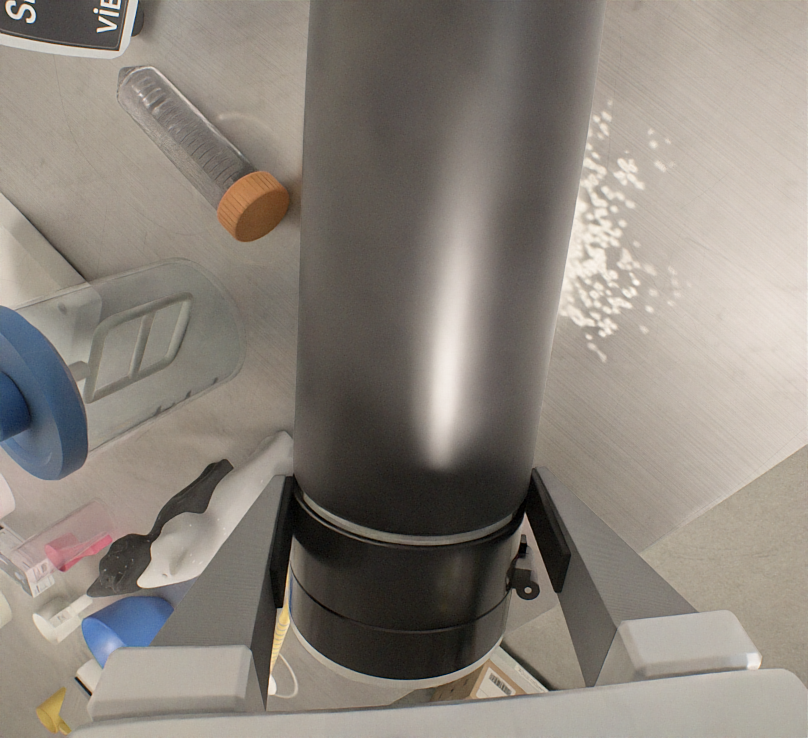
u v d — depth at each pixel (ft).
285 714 0.265
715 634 0.339
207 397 1.229
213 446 1.291
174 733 0.254
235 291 1.058
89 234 1.215
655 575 0.402
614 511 0.842
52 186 1.219
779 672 0.293
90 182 1.146
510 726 0.264
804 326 0.627
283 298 1.005
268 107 0.865
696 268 0.661
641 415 0.764
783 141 0.571
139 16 0.905
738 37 0.556
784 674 0.292
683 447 0.753
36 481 1.928
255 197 0.823
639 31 0.596
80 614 2.268
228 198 0.828
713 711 0.273
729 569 3.961
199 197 1.009
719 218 0.629
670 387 0.730
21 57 1.103
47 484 1.885
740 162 0.598
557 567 0.451
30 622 2.692
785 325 0.637
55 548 1.874
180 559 0.862
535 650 5.231
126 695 0.292
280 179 0.907
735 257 0.636
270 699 1.677
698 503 0.772
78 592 2.168
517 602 1.013
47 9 0.766
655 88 0.610
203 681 0.302
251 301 1.047
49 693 3.016
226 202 0.829
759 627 4.015
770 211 0.601
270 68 0.836
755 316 0.649
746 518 3.759
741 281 0.643
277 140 0.880
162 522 1.129
